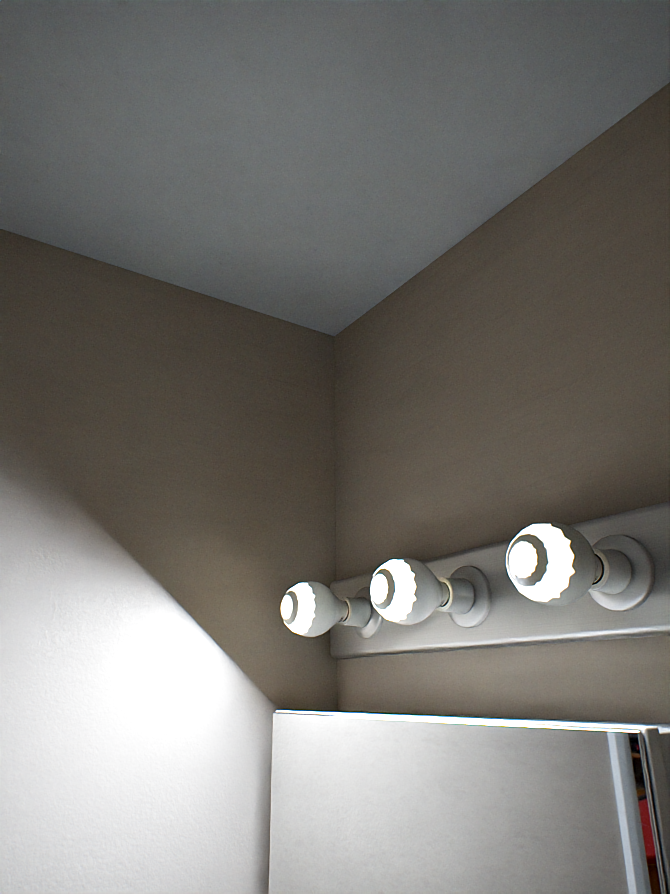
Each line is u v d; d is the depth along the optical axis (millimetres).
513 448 767
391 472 954
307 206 853
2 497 793
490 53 649
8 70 662
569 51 647
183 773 815
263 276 996
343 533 1028
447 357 897
